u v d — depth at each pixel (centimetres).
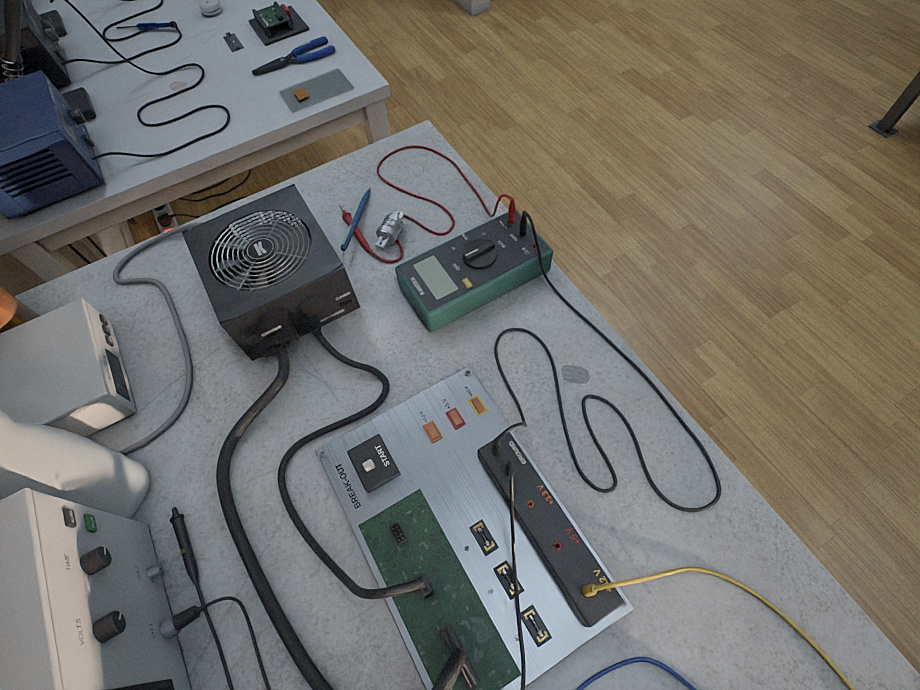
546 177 183.4
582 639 45.9
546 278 64.2
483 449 52.2
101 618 38.6
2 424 39.4
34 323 59.6
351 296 62.8
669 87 204.2
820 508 124.1
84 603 38.5
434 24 234.9
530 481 50.4
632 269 161.7
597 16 231.1
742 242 164.6
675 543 49.9
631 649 45.8
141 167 83.8
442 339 62.5
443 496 52.7
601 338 61.4
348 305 63.9
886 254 159.3
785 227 166.6
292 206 63.0
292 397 59.8
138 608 44.4
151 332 65.3
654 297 156.1
